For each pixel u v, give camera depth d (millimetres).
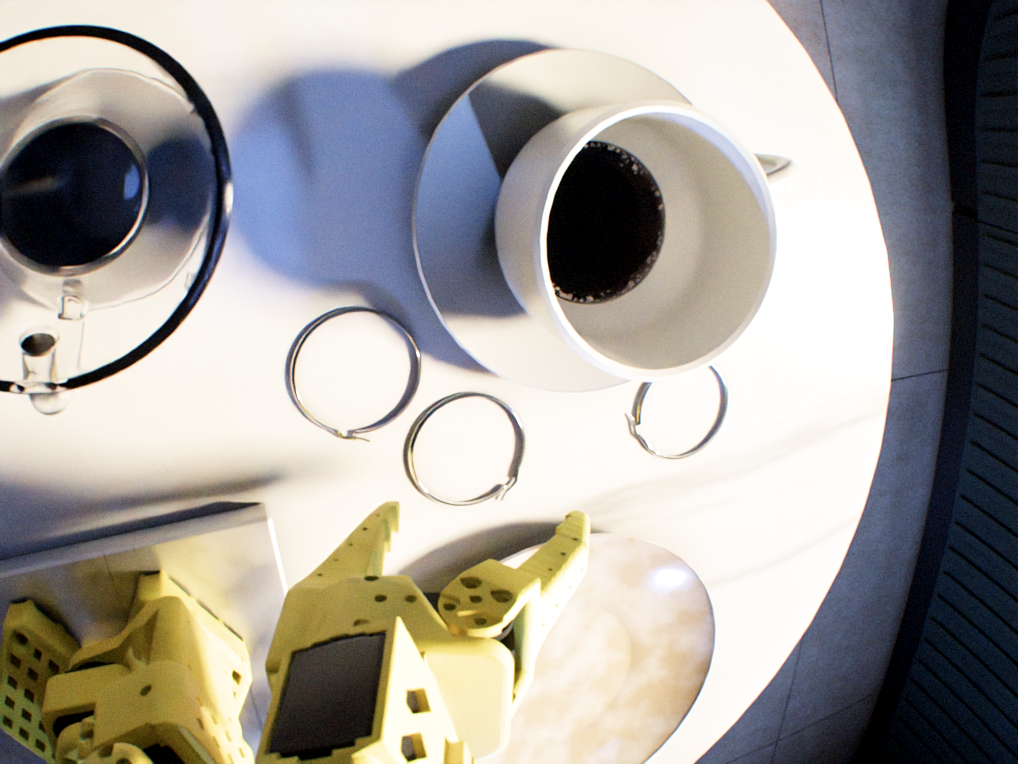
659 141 247
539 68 240
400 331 287
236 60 228
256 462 294
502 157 260
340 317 279
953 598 1422
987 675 1299
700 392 334
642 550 342
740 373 335
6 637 263
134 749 181
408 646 179
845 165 302
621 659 385
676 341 257
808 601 417
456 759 178
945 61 1025
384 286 278
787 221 308
